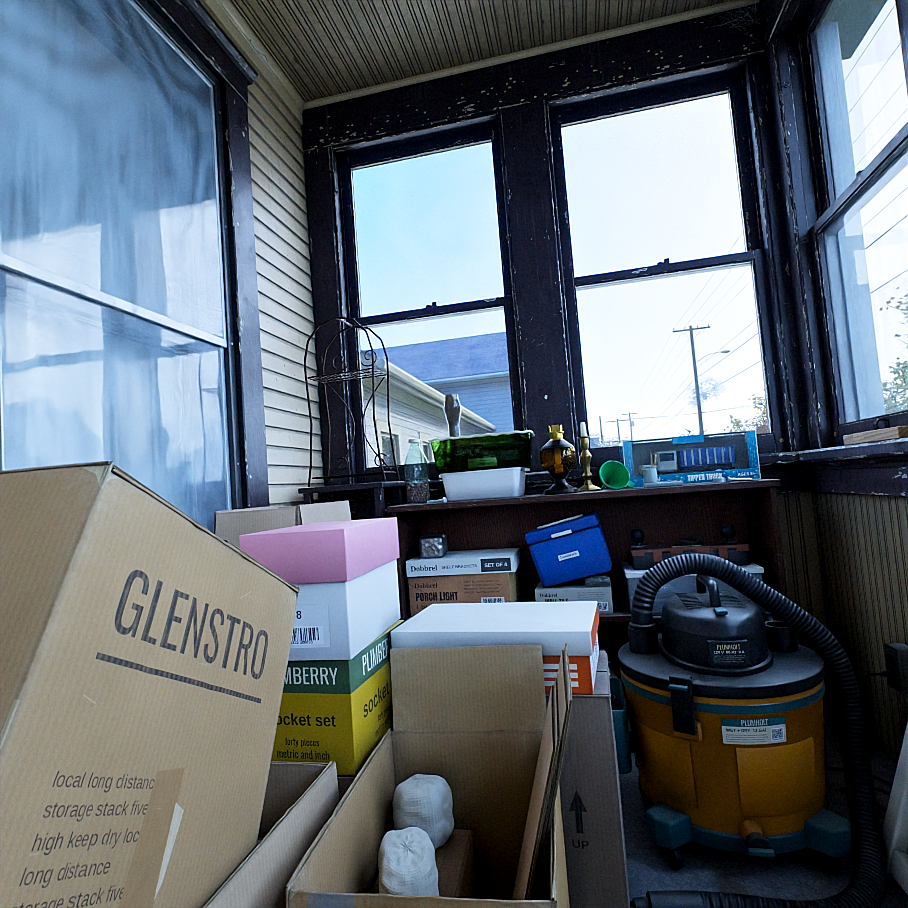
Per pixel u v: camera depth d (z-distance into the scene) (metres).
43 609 0.498
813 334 1.994
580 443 2.113
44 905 0.465
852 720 1.317
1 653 0.485
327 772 0.925
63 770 0.491
